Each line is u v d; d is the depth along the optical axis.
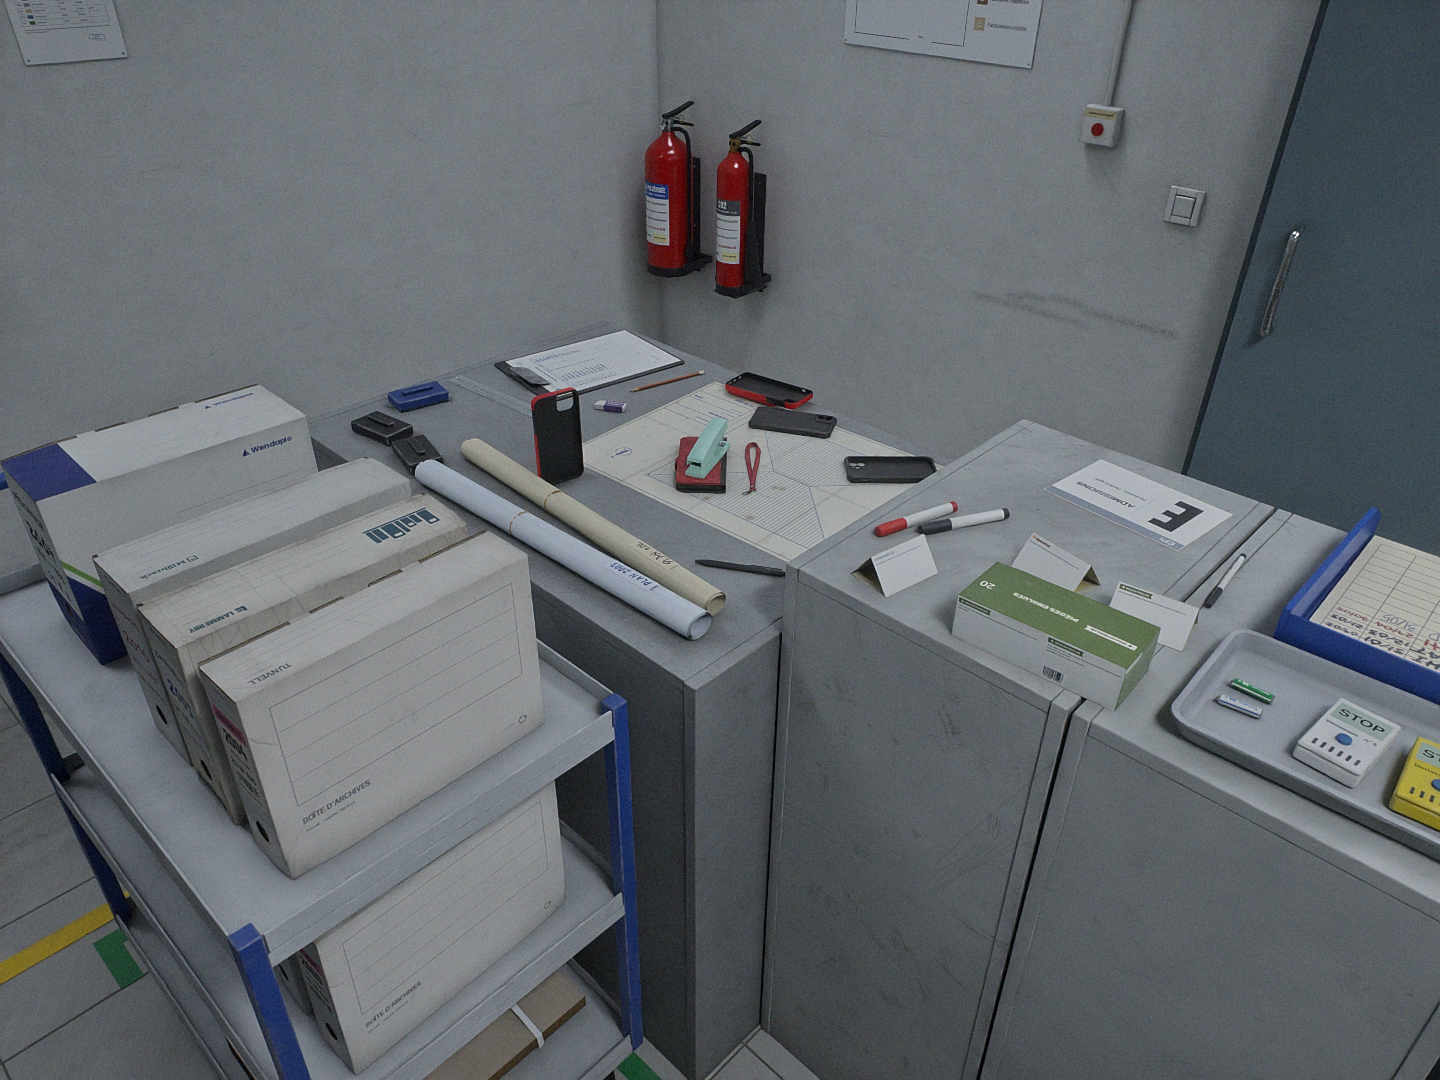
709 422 1.785
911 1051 1.590
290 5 2.613
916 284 3.129
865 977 1.599
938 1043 1.532
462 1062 1.626
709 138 3.474
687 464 1.727
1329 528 1.440
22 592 1.539
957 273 3.017
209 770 1.161
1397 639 1.217
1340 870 0.974
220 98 2.578
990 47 2.691
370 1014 1.265
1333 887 0.986
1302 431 2.365
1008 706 1.179
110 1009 1.921
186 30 2.471
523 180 3.299
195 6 2.466
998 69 2.702
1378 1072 1.032
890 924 1.500
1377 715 1.083
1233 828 1.036
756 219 3.463
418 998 1.324
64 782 1.690
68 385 2.577
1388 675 1.122
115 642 1.401
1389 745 1.062
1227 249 2.486
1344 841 0.976
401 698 1.122
